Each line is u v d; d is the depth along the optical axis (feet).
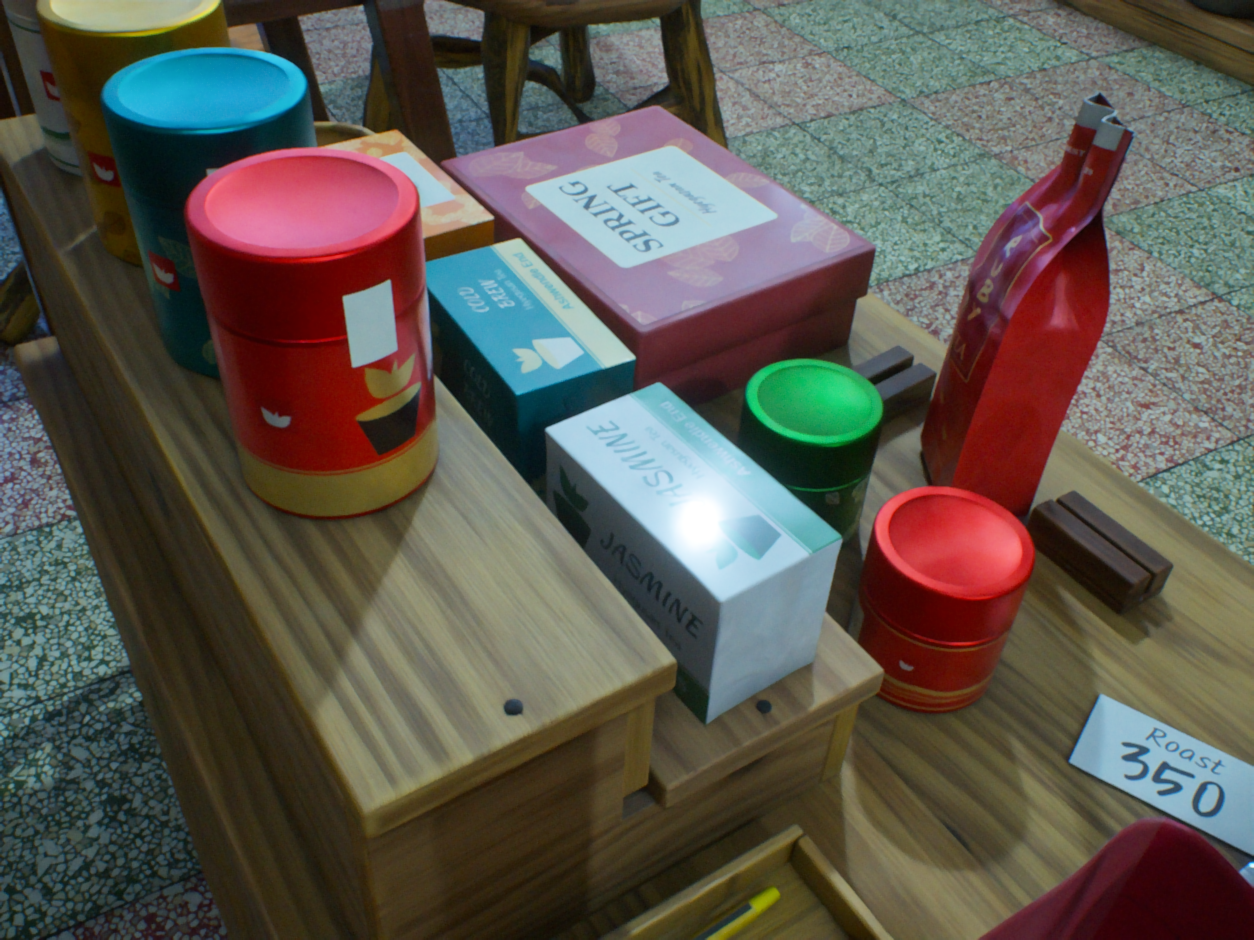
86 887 4.016
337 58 9.144
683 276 2.201
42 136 2.012
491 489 1.407
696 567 1.335
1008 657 1.851
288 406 1.241
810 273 2.237
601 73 9.161
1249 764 1.721
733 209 2.397
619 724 1.264
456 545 1.335
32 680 4.643
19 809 4.224
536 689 1.189
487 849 1.263
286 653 1.209
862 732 1.732
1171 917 0.721
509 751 1.146
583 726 1.194
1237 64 9.543
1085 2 10.498
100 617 4.894
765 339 2.292
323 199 1.217
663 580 1.392
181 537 1.589
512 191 2.411
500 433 1.656
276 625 1.236
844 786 1.661
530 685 1.193
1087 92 9.286
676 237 2.305
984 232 7.589
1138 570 1.904
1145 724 1.759
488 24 6.417
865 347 2.460
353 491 1.326
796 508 1.415
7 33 2.210
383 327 1.215
